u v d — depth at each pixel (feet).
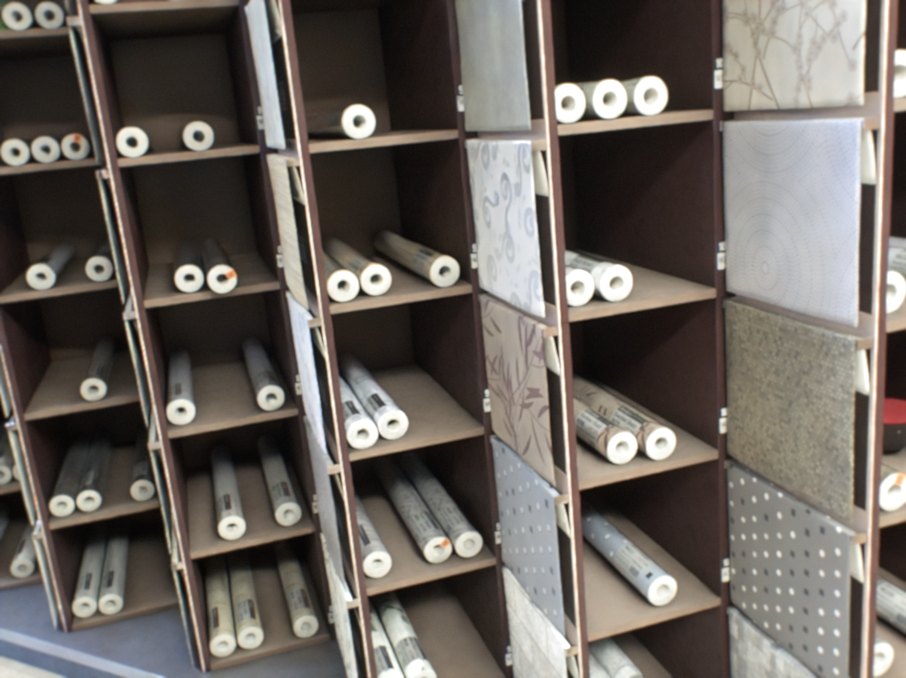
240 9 6.131
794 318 4.664
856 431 4.360
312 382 5.907
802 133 4.246
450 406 6.598
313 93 7.077
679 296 5.045
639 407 6.213
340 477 6.058
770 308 4.847
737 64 4.645
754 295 4.822
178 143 7.934
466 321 6.111
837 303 4.206
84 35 5.874
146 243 8.036
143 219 7.984
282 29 5.163
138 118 7.790
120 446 9.388
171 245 8.106
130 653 7.485
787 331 4.599
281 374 7.851
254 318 8.480
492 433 6.141
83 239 8.941
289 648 7.306
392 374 7.542
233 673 7.080
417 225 6.984
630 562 5.786
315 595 8.029
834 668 4.686
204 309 8.320
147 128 7.830
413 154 6.751
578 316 4.877
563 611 5.557
